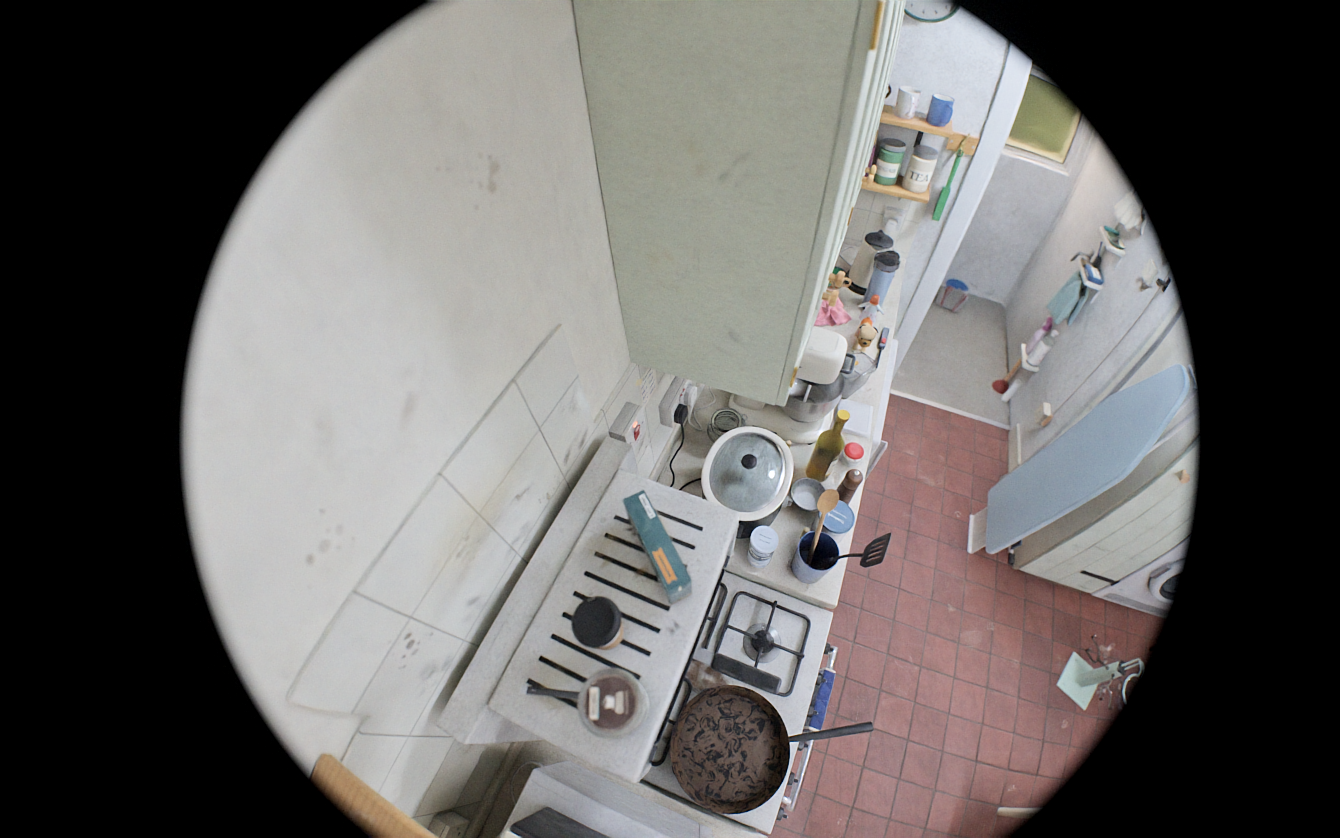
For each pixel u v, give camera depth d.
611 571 0.702
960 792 1.545
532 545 0.769
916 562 2.103
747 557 1.204
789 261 0.612
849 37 0.379
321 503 0.370
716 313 0.740
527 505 0.713
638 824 0.681
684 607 0.670
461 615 0.623
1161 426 1.144
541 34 0.420
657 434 1.265
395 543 0.464
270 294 0.277
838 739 1.693
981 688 1.769
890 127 1.598
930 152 1.520
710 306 0.733
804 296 0.650
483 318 0.503
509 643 0.650
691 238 0.644
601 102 0.526
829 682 1.184
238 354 0.266
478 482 0.576
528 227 0.522
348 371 0.361
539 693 0.588
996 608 1.961
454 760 0.708
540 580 0.705
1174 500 1.280
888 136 1.627
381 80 0.289
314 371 0.331
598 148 0.580
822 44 0.394
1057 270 2.409
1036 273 2.714
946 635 1.905
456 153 0.389
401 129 0.327
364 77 0.273
